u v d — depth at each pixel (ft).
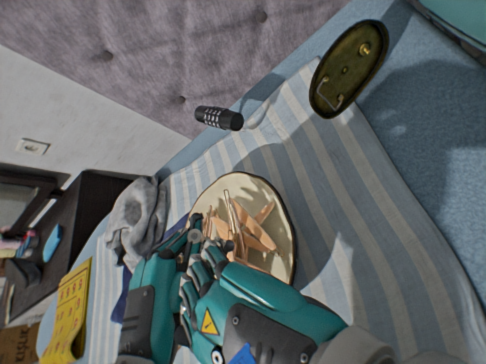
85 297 1.837
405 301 0.645
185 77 2.100
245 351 0.332
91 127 3.148
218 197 1.099
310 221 0.876
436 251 0.632
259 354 0.320
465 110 0.679
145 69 1.983
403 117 0.777
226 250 0.535
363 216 0.767
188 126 2.516
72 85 2.609
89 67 1.914
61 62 1.851
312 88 0.746
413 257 0.659
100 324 1.607
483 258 0.580
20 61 2.286
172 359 0.522
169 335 0.523
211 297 0.387
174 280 0.574
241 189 1.043
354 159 0.832
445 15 0.776
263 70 2.133
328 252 0.807
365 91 0.881
